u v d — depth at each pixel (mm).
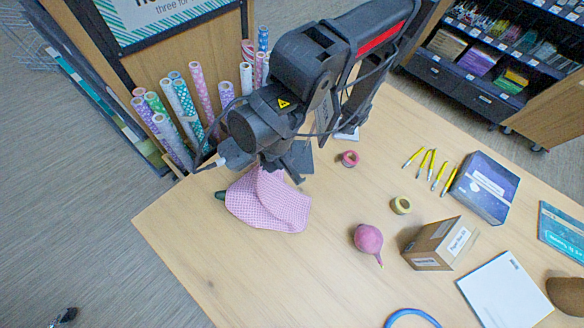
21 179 1267
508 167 760
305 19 2395
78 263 1104
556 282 564
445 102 2001
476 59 1614
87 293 1051
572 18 1246
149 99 641
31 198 1224
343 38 251
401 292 534
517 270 580
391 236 597
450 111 1951
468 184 665
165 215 558
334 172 673
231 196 560
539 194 720
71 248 1132
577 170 1784
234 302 487
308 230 580
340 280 532
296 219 574
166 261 510
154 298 1071
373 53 419
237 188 571
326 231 584
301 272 530
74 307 1001
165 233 538
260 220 564
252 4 863
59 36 750
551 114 1573
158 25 644
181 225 551
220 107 1153
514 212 677
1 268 1060
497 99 1616
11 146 1353
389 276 548
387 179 682
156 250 518
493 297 541
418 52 1827
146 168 1383
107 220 1214
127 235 1190
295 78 235
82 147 1402
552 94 1474
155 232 536
